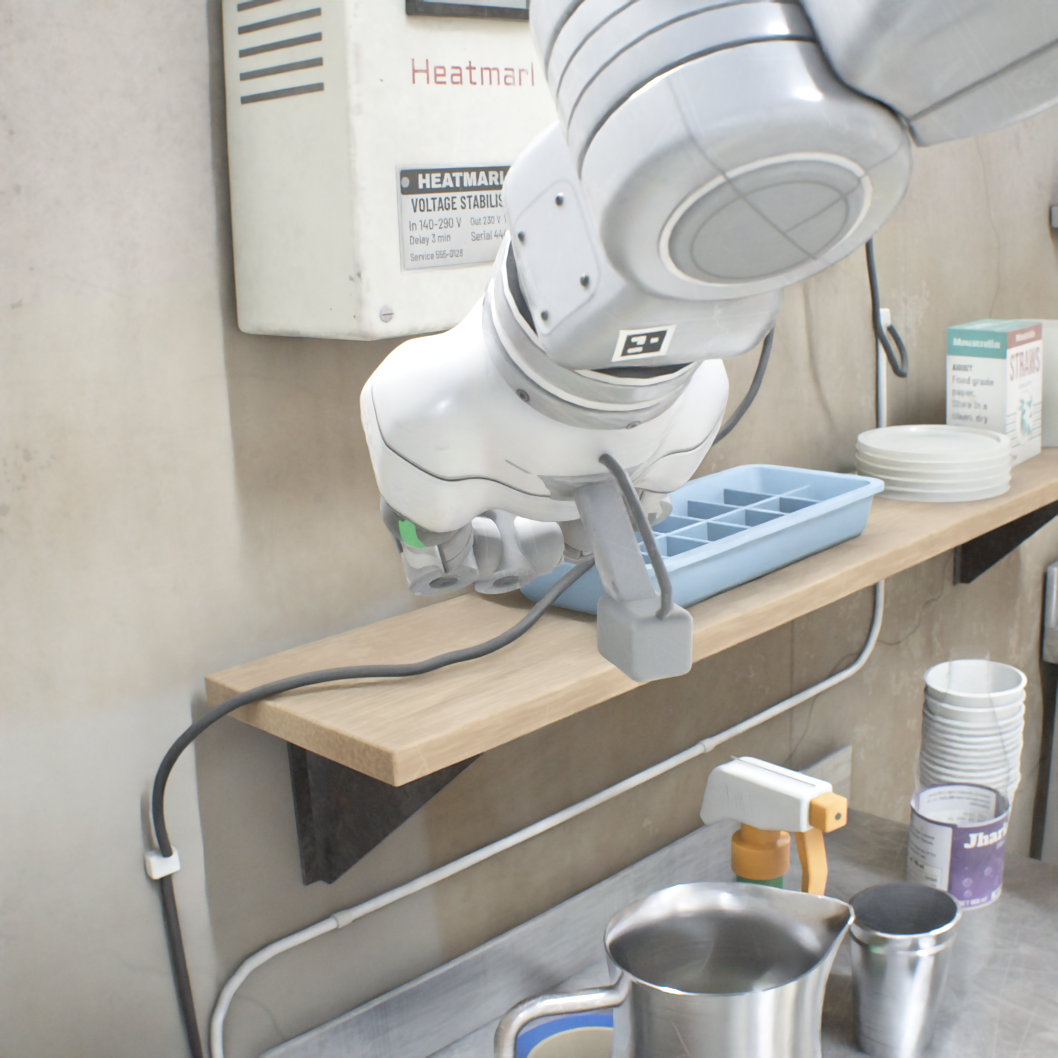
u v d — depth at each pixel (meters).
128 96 0.660
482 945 0.901
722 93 0.257
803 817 0.726
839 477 0.957
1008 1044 0.835
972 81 0.261
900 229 1.187
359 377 0.790
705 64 0.260
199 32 0.683
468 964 0.888
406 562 0.446
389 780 0.621
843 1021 0.885
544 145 0.339
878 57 0.250
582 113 0.281
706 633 0.767
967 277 1.286
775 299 0.325
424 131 0.652
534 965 0.935
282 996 0.802
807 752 1.181
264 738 0.773
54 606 0.669
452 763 0.642
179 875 0.741
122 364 0.681
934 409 1.266
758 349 1.056
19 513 0.650
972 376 1.124
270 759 0.778
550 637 0.762
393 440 0.388
